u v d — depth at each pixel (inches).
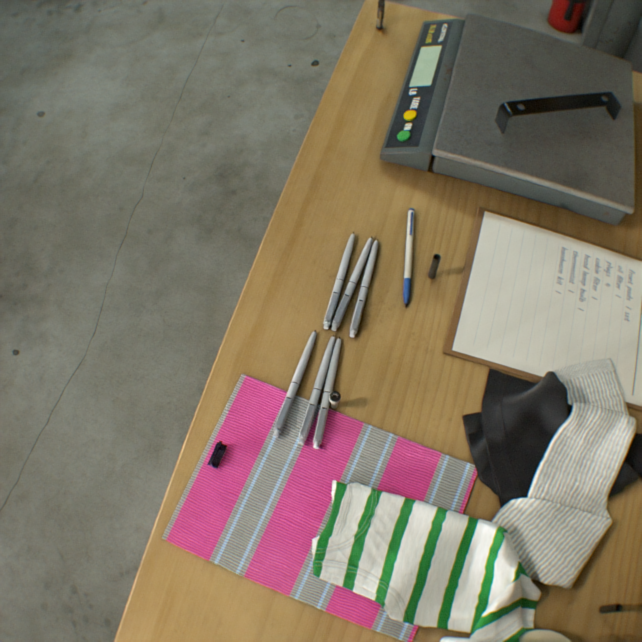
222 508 28.57
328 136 37.19
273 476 29.17
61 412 65.85
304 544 27.92
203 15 91.01
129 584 58.80
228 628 26.49
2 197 77.44
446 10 91.50
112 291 71.60
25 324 70.02
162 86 84.58
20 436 64.72
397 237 34.34
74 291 71.66
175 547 27.94
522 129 34.26
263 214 75.54
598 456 28.96
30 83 86.12
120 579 58.97
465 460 29.51
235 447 29.71
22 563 59.26
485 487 28.98
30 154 80.25
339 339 31.77
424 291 33.03
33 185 78.05
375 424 30.25
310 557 27.69
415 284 33.20
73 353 68.57
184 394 66.71
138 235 74.56
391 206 35.14
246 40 88.24
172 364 68.04
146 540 60.61
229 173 78.05
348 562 27.50
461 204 35.23
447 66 37.10
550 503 28.03
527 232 34.32
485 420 29.92
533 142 33.88
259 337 32.04
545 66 36.54
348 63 39.79
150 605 26.84
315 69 85.48
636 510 28.29
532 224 34.57
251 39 88.32
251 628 26.50
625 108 35.30
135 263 73.03
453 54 37.58
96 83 85.35
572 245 34.02
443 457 29.47
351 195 35.44
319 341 31.95
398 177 35.96
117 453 64.14
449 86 35.62
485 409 30.26
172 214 75.69
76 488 62.59
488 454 29.17
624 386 30.69
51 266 73.05
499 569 26.37
